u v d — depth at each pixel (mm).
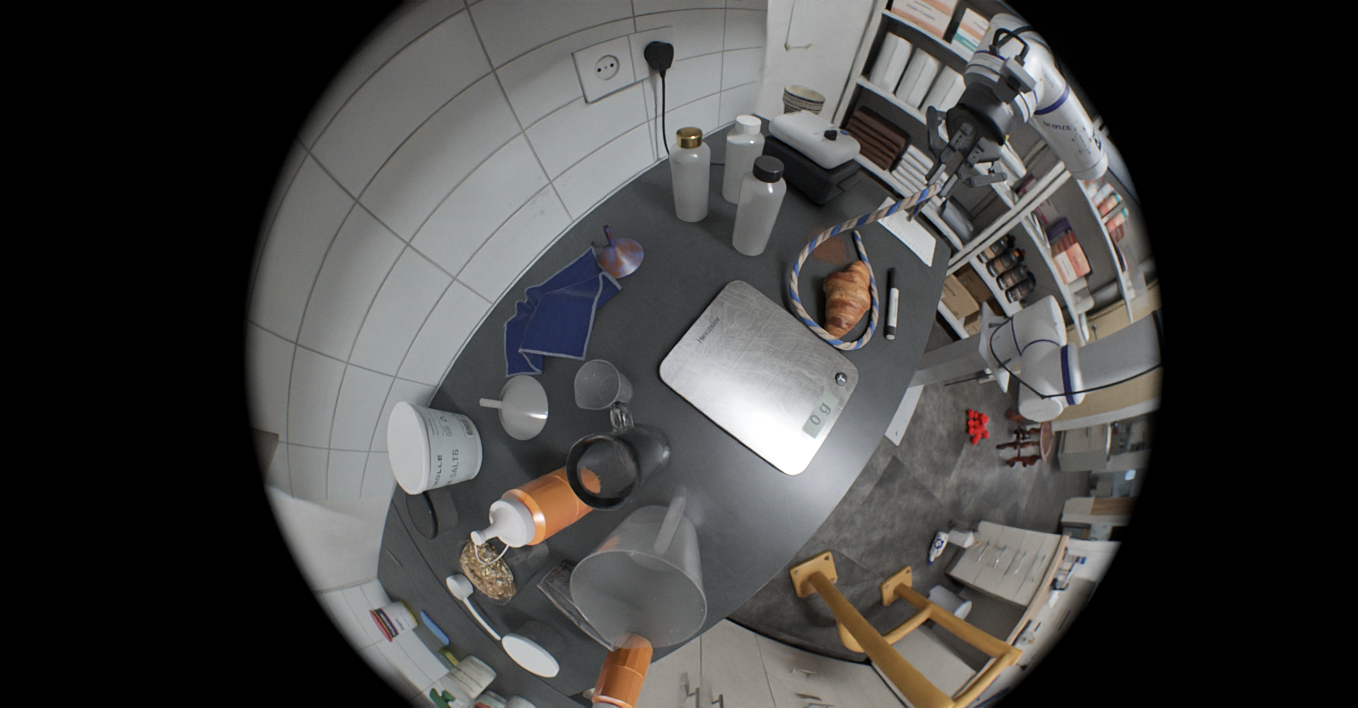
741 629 787
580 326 340
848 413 320
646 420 317
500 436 304
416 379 265
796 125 316
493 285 333
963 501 1015
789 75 451
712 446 310
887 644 322
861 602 888
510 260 334
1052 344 259
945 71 294
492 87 122
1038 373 285
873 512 1052
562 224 377
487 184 217
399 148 81
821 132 315
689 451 308
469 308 313
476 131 151
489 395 318
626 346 340
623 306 355
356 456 149
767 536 279
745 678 442
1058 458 942
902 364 338
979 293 965
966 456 1099
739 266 372
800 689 402
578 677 179
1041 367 278
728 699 313
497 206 253
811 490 294
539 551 261
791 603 923
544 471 295
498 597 209
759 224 394
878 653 303
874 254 387
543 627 216
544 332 317
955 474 1074
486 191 223
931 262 392
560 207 348
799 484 297
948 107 422
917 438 1149
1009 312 763
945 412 1182
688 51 248
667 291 361
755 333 328
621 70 214
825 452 307
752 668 514
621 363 334
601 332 345
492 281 327
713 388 310
